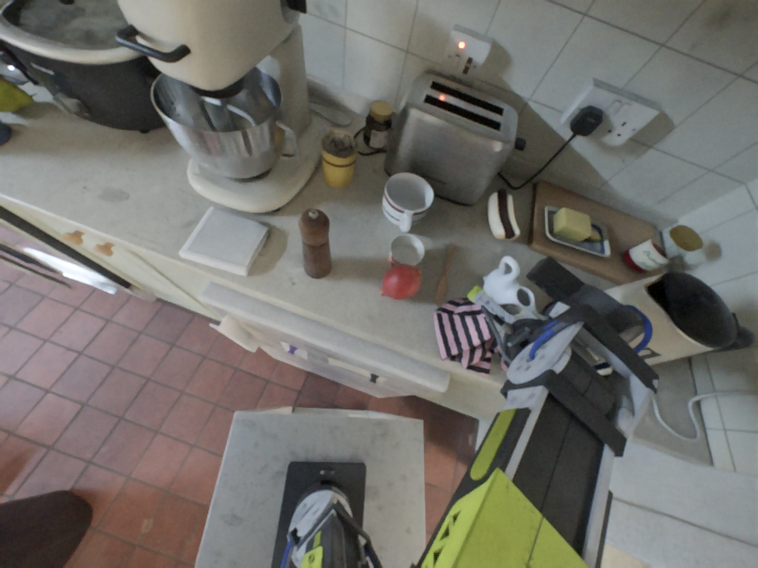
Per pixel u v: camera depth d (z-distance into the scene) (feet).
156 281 2.828
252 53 1.323
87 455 3.359
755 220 1.933
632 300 1.379
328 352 1.902
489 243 2.155
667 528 1.753
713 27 1.497
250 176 1.714
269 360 4.193
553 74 1.887
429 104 1.767
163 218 1.762
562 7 1.612
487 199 2.371
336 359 2.070
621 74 1.776
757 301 1.769
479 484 0.507
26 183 1.703
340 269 1.825
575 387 0.640
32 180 1.718
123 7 1.031
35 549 2.467
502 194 2.202
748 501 1.519
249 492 1.514
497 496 0.468
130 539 3.114
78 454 3.349
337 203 2.064
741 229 1.992
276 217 1.915
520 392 0.680
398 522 1.571
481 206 2.321
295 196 2.023
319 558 0.785
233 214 1.806
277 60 1.652
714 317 1.242
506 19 1.731
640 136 2.030
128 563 3.031
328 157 1.860
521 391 0.680
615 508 2.074
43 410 3.469
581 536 0.485
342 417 1.755
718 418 1.743
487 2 1.694
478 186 2.052
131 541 3.112
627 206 2.476
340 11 1.972
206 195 1.810
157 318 4.173
